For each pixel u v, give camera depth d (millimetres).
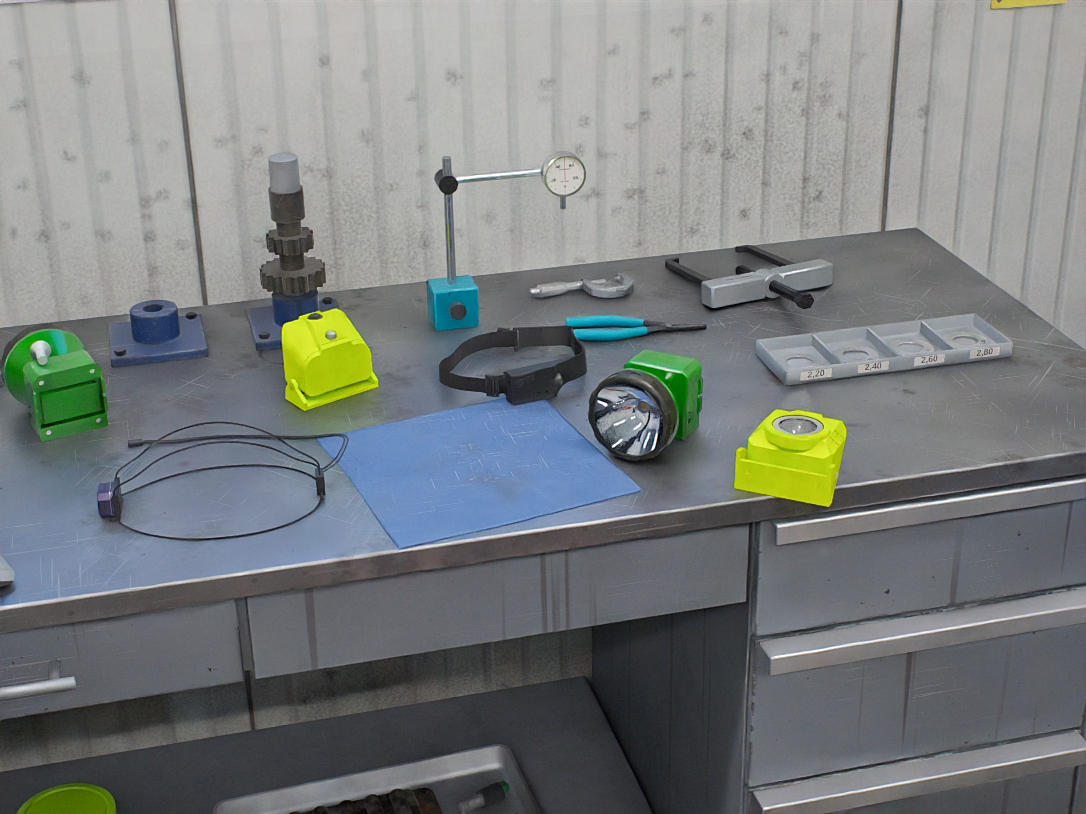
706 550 1821
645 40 2294
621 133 2342
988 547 1913
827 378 2025
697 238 2440
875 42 2381
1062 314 2657
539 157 2327
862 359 2066
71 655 1676
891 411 1949
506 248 2372
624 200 2386
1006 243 2576
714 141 2383
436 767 2426
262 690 2578
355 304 2274
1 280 2211
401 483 1810
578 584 1798
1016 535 1915
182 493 1801
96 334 2197
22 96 2119
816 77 2381
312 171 2254
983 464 1827
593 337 2141
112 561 1675
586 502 1765
